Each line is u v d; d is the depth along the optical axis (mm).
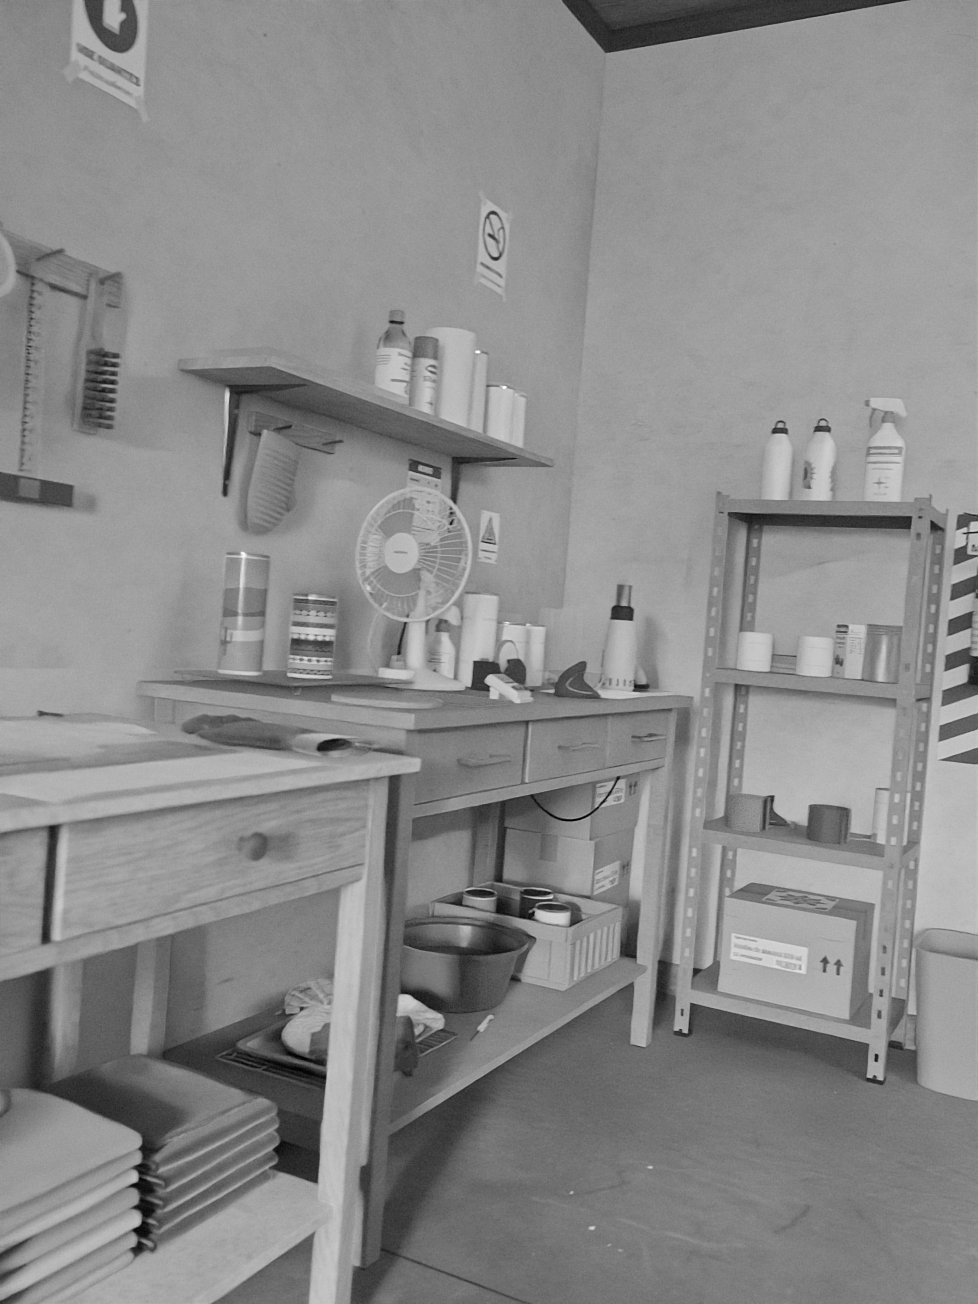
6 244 1696
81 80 1838
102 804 1135
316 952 2557
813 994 2893
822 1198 2191
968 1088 2730
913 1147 2448
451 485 2896
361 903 1605
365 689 2243
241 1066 2048
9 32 1722
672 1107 2551
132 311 1960
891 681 2849
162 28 1975
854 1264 1969
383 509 2651
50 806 1081
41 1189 1305
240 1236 1523
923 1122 2582
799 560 3206
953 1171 2352
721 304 3316
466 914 2738
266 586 2051
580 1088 2615
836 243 3173
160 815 1251
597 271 3491
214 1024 2281
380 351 2434
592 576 3484
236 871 1367
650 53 3425
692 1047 2930
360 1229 1835
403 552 2349
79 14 1824
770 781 3233
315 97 2335
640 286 3428
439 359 2602
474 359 2727
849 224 3159
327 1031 2120
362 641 2619
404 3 2576
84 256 1866
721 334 3315
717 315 3321
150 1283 1408
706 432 3330
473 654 2595
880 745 3102
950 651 3023
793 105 3233
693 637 3339
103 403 1921
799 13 3218
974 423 3009
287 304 2305
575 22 3303
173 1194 1484
